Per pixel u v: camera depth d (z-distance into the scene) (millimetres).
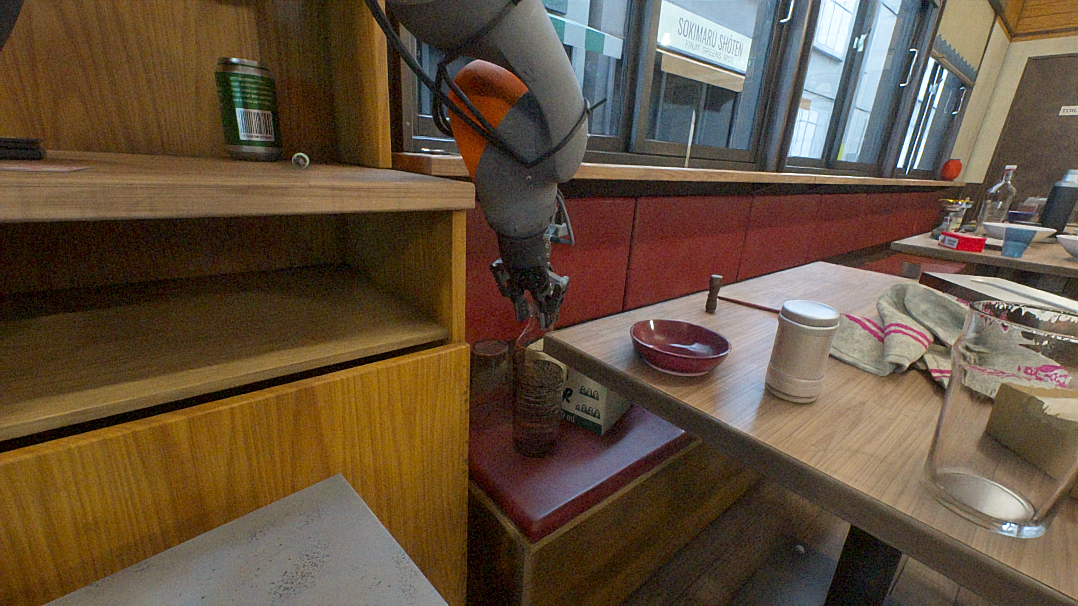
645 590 1029
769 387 490
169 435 361
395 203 425
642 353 524
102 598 265
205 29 609
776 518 1266
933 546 315
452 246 500
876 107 2755
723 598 1023
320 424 439
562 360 591
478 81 492
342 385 443
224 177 354
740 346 614
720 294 857
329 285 672
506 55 418
